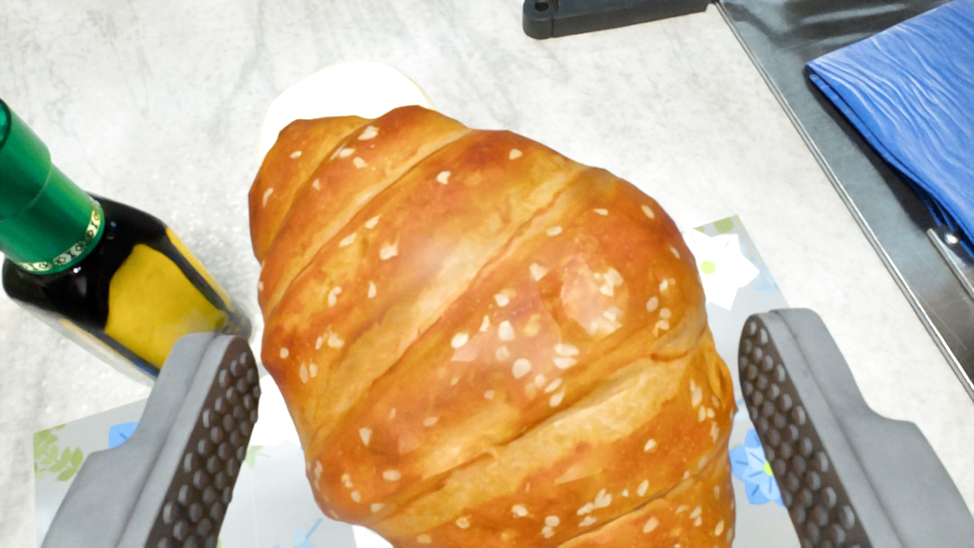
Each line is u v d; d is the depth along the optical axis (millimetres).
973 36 426
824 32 443
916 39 429
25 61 456
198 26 464
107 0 478
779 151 404
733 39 443
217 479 109
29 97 442
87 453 340
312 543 318
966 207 369
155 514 91
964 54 422
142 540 88
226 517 324
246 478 332
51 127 431
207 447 105
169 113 433
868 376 344
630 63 437
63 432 345
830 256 373
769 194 392
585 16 435
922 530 82
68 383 357
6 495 333
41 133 429
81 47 460
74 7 476
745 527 314
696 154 405
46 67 453
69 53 458
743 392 125
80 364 362
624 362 105
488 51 445
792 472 104
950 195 372
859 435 93
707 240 379
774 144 406
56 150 423
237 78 443
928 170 382
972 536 81
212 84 442
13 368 362
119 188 409
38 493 332
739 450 329
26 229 223
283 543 318
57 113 436
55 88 445
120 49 458
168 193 406
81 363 362
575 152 409
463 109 426
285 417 344
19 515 329
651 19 449
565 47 445
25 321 374
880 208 385
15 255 233
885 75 414
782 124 412
